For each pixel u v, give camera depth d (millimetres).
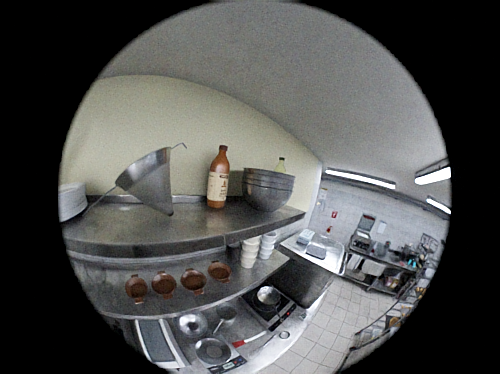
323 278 577
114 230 100
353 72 96
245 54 155
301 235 963
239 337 325
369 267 1103
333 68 126
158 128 265
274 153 706
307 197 1275
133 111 162
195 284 329
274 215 444
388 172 626
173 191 372
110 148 140
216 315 485
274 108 480
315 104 352
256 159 619
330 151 889
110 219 114
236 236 275
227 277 398
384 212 1429
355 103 221
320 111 389
